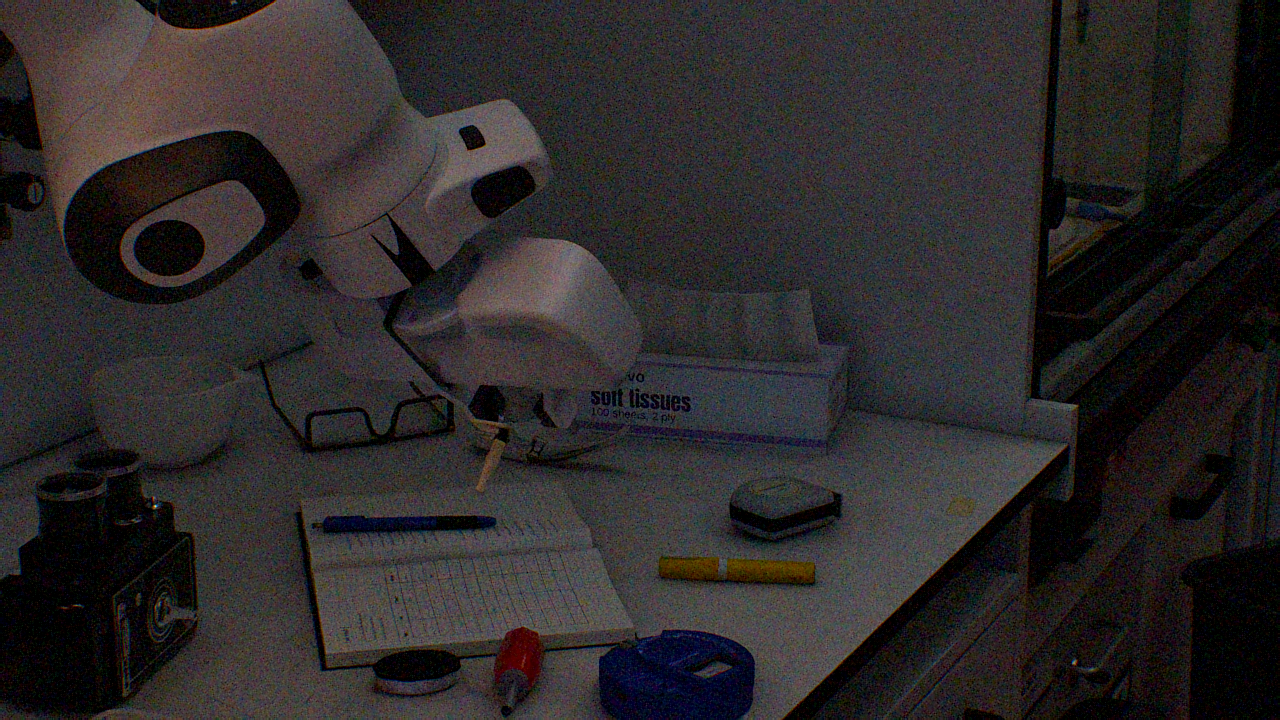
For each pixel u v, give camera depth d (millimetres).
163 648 1403
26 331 1792
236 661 1416
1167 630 2758
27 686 1332
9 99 1633
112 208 978
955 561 1611
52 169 1022
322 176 1012
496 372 1128
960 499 1722
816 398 1817
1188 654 2901
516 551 1577
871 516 1685
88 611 1308
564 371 1100
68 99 1035
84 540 1334
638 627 1472
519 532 1590
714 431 1847
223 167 979
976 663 1782
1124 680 2523
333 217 1031
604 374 1084
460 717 1336
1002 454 1833
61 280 1822
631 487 1749
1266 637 2534
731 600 1519
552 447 1796
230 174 980
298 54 974
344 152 1005
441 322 1095
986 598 1807
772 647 1441
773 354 1882
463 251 1126
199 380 1857
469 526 1605
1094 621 2346
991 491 1743
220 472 1781
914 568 1579
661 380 1846
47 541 1337
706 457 1823
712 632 1465
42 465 1797
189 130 981
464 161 1059
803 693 1371
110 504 1372
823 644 1446
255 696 1364
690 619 1486
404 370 1165
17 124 1613
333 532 1607
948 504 1712
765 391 1826
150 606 1373
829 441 1841
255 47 965
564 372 1101
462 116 1093
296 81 978
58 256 1815
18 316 1781
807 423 1825
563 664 1413
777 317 1880
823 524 1653
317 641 1444
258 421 1915
